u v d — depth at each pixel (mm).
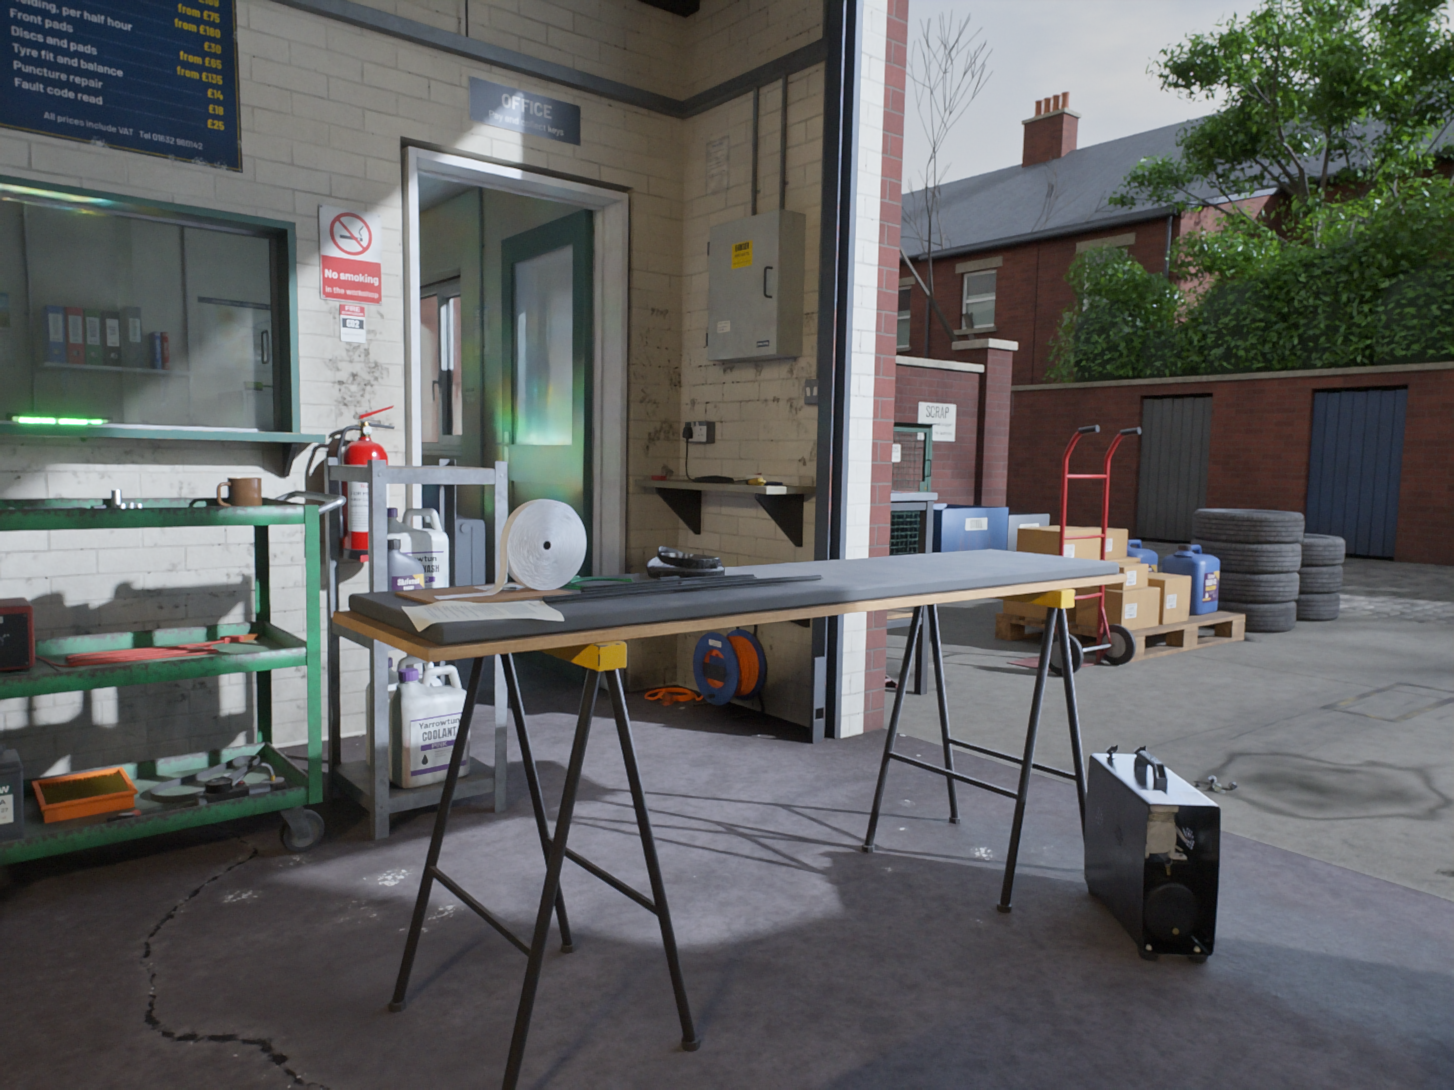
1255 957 2064
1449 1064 1726
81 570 2972
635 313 4076
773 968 1965
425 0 3463
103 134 2925
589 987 1884
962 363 8497
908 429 7341
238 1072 1625
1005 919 2196
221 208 3125
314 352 3322
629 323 4096
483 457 5737
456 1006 1815
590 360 4204
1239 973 1998
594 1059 1665
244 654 2342
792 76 3642
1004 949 2063
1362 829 2807
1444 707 4263
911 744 3512
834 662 3544
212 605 3192
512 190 3851
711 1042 1717
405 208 3506
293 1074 1620
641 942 2058
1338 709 4169
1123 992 1912
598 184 3993
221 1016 1781
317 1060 1656
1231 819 2853
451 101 3543
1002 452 8882
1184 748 3546
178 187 3051
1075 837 2683
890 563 2318
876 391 3552
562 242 4298
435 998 1841
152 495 3068
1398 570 9910
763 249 3605
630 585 1773
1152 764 2130
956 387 8517
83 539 2969
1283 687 4562
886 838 2642
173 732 3154
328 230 3317
